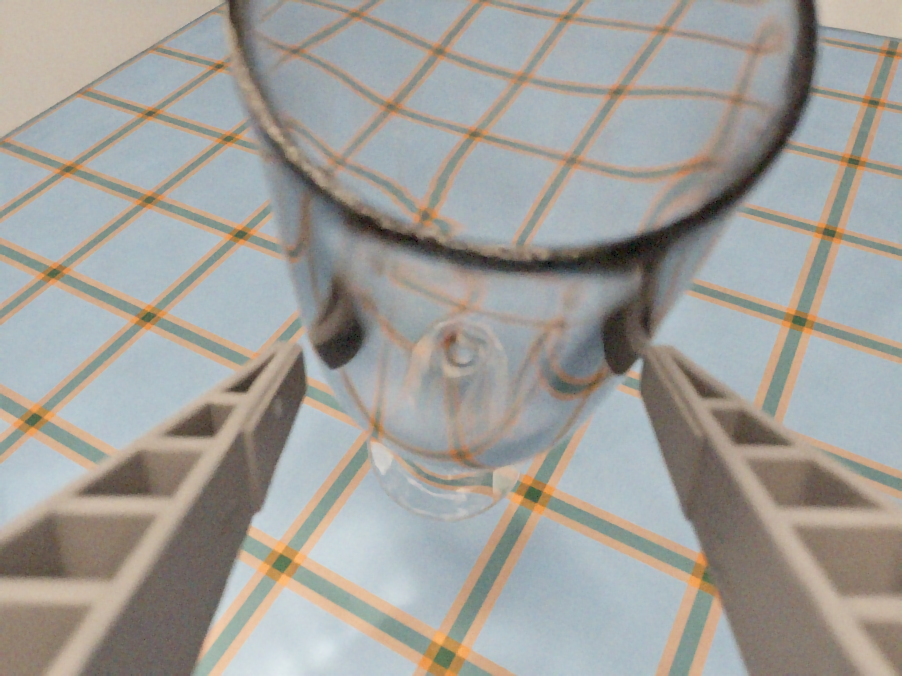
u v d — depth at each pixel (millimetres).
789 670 68
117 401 406
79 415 401
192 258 484
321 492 361
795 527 75
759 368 399
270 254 483
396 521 349
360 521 349
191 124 596
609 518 344
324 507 355
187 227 506
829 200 492
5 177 558
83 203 531
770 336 414
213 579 85
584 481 358
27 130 602
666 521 342
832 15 644
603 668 300
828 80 593
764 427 95
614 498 351
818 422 374
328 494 360
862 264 449
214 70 655
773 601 72
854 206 486
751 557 78
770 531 73
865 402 381
